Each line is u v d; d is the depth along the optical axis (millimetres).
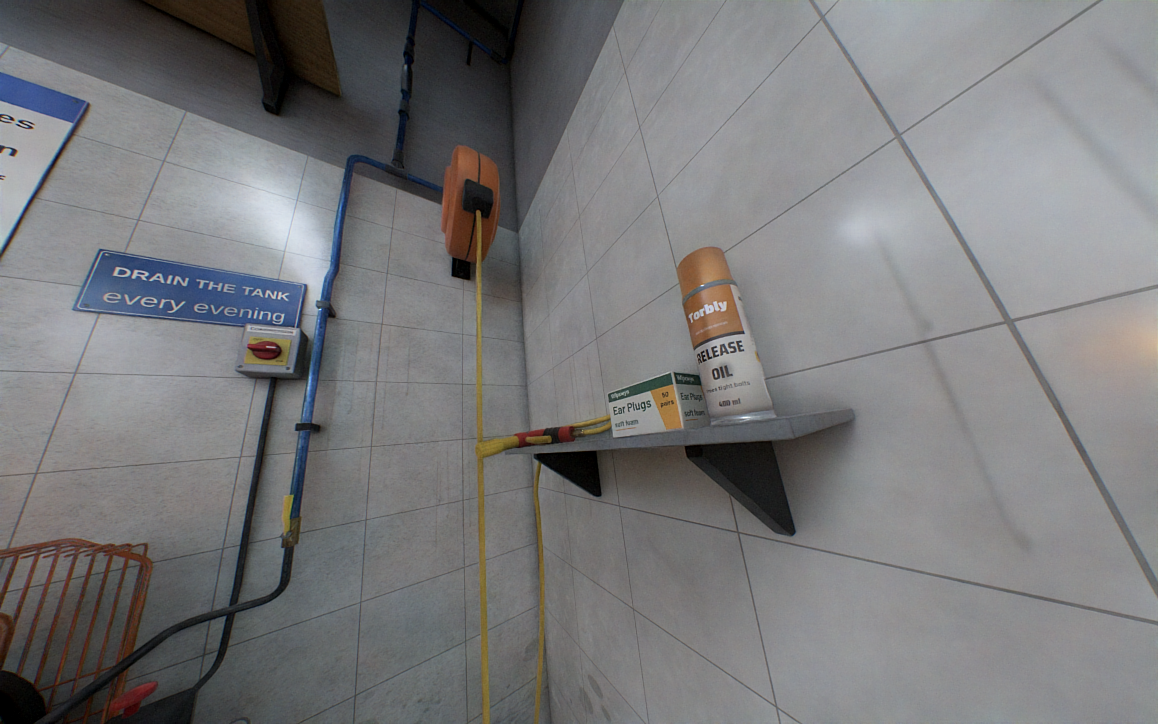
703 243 386
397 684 599
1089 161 152
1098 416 148
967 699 181
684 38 424
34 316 455
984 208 184
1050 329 162
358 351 736
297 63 793
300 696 515
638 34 525
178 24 685
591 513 612
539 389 909
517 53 1379
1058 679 154
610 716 524
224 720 458
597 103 654
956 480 191
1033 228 168
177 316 554
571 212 754
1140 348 139
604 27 638
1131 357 141
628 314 526
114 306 508
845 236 250
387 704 581
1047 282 163
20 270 458
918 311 210
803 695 262
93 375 476
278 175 732
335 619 573
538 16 1097
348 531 625
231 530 523
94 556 397
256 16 652
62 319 471
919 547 205
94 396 471
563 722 690
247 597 512
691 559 383
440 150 1080
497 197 747
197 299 578
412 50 992
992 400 179
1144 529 137
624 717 489
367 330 762
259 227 678
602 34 645
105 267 513
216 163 659
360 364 731
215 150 665
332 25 948
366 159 841
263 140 732
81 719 386
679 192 426
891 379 222
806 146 279
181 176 615
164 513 482
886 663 216
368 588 618
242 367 556
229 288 613
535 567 854
